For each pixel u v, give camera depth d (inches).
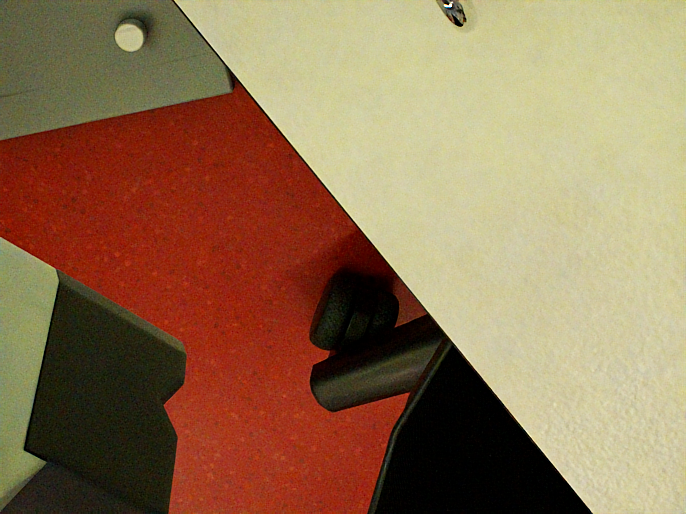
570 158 9.35
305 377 44.10
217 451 45.23
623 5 8.96
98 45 39.81
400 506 24.34
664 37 9.02
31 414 3.68
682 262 9.60
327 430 44.78
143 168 41.70
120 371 3.95
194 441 45.12
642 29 9.01
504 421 23.29
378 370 39.56
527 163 9.38
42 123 40.74
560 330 9.83
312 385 40.39
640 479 10.25
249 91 9.26
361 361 39.77
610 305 9.74
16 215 42.41
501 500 23.85
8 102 40.54
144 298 43.29
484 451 23.51
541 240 9.58
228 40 9.14
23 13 39.54
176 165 41.62
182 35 39.61
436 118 9.28
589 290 9.70
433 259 9.66
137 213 42.24
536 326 9.82
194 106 40.92
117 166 41.70
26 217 42.43
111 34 39.67
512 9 8.99
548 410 10.06
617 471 10.23
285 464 45.31
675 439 10.11
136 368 3.99
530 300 9.75
